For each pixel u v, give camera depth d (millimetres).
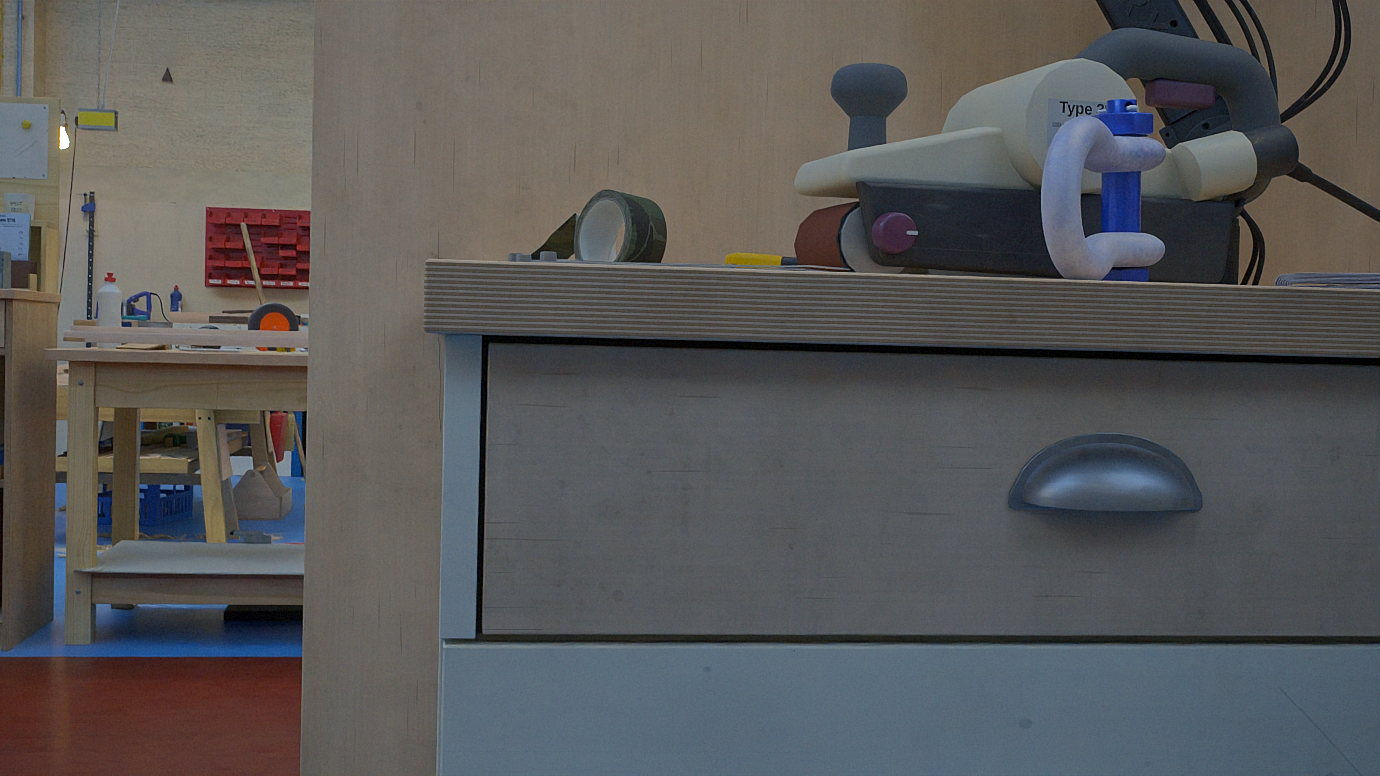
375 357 1311
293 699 3984
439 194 1313
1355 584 897
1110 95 1003
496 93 1317
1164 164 1046
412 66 1307
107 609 5183
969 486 867
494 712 836
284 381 4653
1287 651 891
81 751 3446
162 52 10861
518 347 833
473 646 834
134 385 4599
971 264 1000
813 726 858
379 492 1316
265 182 10884
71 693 3986
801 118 1350
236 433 8311
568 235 1181
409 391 1316
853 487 859
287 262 10706
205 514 6634
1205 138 1042
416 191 1311
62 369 6974
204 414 6728
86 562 4588
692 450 847
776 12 1344
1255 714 890
